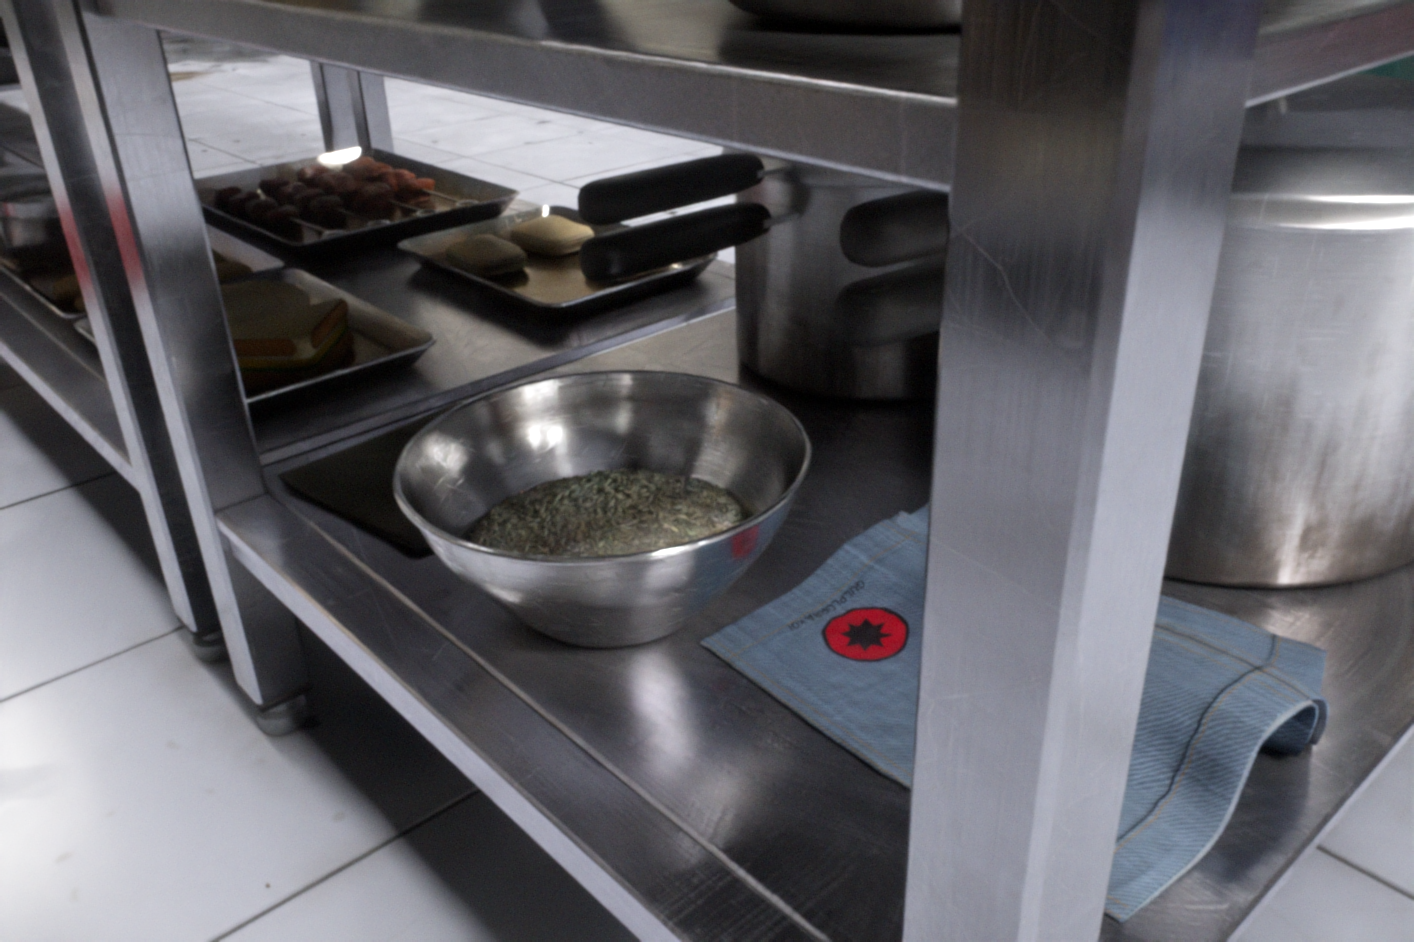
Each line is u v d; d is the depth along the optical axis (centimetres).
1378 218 51.3
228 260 129.9
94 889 71.1
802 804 49.2
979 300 23.0
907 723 53.0
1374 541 60.5
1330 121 55.7
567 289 118.0
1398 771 76.6
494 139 263.0
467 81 36.1
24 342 110.2
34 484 119.3
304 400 96.0
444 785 78.2
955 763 28.1
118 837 74.9
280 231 140.5
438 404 96.7
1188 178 21.0
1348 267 53.1
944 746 28.2
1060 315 21.7
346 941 67.1
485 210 140.9
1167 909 43.7
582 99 32.0
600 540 57.8
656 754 52.2
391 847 73.4
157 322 67.6
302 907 69.4
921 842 30.1
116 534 109.6
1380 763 50.6
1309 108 57.7
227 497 73.8
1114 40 19.2
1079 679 25.1
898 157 24.6
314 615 64.4
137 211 64.7
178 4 51.6
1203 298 23.0
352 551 68.6
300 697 84.2
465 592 64.3
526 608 54.1
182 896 70.4
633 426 68.7
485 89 35.5
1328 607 60.6
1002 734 26.5
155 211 65.3
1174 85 19.6
